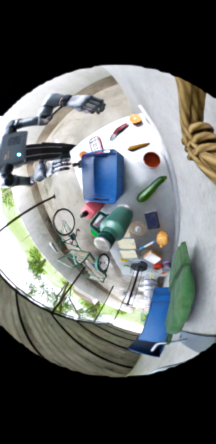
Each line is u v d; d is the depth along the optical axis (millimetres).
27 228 1855
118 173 368
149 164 362
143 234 583
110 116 668
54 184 1837
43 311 759
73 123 814
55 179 1739
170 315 79
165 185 387
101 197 499
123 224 388
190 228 222
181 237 360
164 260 638
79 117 713
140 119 204
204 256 111
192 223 201
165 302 256
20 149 148
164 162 326
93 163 446
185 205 252
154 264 687
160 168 352
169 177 348
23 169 1441
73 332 645
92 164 442
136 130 272
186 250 147
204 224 122
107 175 466
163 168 346
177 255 176
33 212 2124
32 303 636
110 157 402
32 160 368
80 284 3437
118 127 269
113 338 982
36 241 2129
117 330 1935
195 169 108
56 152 568
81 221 2082
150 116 153
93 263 2128
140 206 500
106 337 952
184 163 150
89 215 497
